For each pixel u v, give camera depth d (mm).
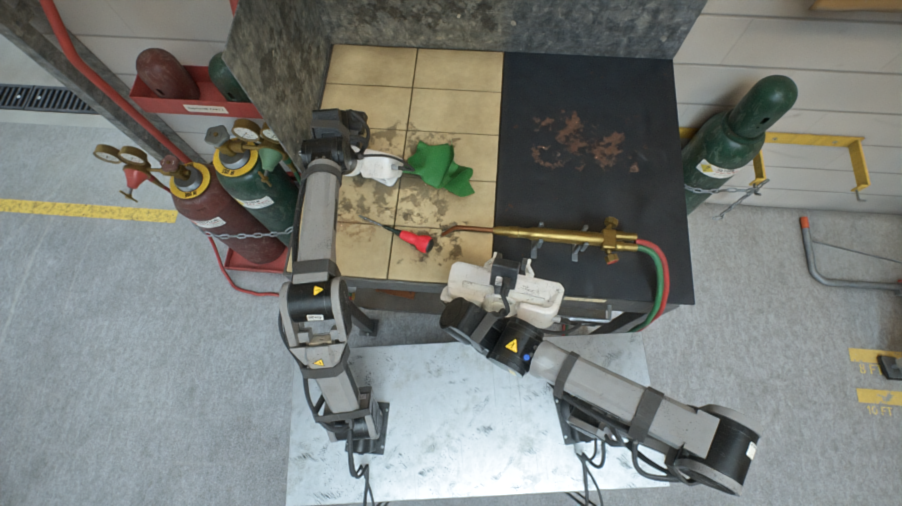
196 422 1714
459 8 1070
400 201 1054
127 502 1631
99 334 1832
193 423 1713
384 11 1097
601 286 977
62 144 2130
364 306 1589
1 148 2130
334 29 1163
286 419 1710
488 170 1075
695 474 522
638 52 1153
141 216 1998
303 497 880
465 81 1159
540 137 1101
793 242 1890
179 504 1625
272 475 1649
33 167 2093
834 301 1806
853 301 1804
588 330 1792
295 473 894
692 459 525
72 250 1954
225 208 1466
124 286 1896
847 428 1655
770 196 1858
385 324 1818
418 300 1591
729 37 1127
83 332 1837
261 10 834
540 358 616
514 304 755
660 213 1029
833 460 1622
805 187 1769
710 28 1106
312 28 1079
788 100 1113
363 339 1801
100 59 1395
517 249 1009
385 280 997
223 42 1284
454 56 1186
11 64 2291
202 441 1692
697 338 1772
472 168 1078
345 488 884
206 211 1433
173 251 1942
